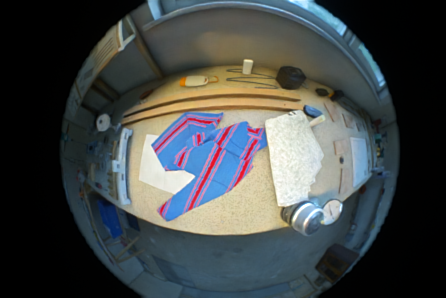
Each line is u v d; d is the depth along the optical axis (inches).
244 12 4.39
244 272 31.19
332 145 11.80
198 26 6.34
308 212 6.62
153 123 12.26
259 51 11.02
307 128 10.68
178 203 10.50
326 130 12.20
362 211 25.04
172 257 32.42
